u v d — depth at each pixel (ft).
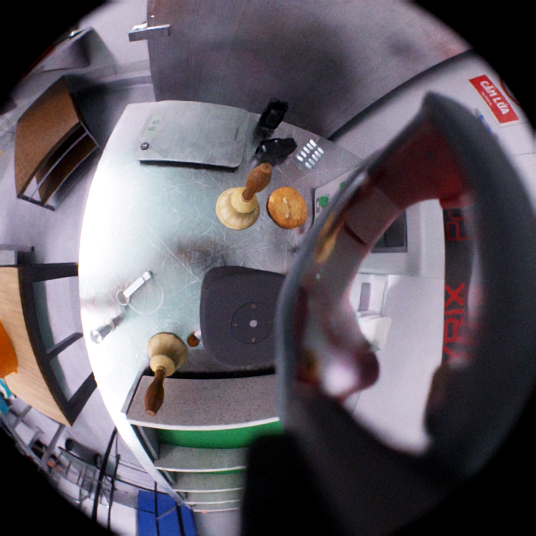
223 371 1.018
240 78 1.117
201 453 0.673
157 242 0.881
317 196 1.141
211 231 0.979
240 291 0.538
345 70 0.816
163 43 0.476
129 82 2.167
